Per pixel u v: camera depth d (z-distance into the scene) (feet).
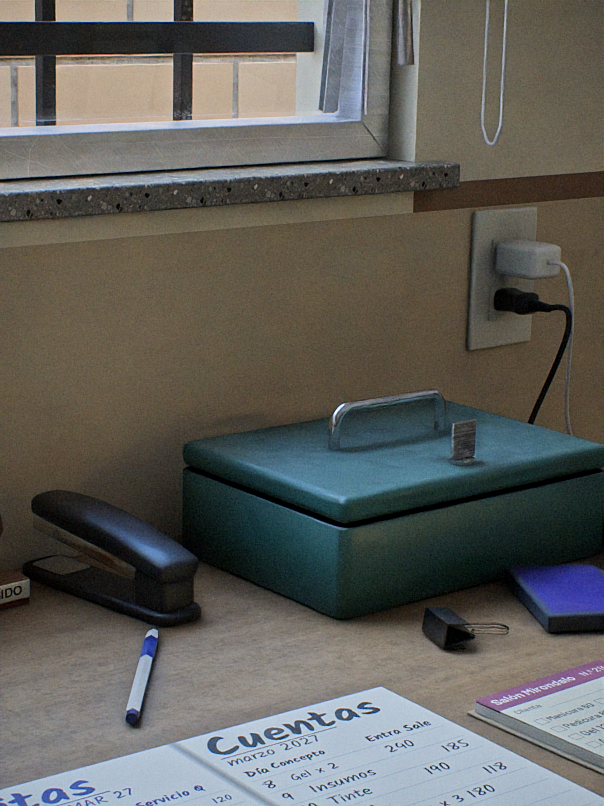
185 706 3.421
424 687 3.540
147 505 4.418
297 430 4.367
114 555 3.898
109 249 4.209
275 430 4.361
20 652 3.665
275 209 4.490
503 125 4.923
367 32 4.683
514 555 4.173
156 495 4.430
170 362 4.379
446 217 4.855
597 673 3.555
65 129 4.266
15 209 3.952
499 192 4.961
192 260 4.362
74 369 4.212
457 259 4.910
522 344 5.133
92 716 3.365
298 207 4.534
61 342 4.176
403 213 4.757
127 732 3.299
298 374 4.638
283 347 4.590
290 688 3.518
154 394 4.368
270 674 3.585
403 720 3.267
